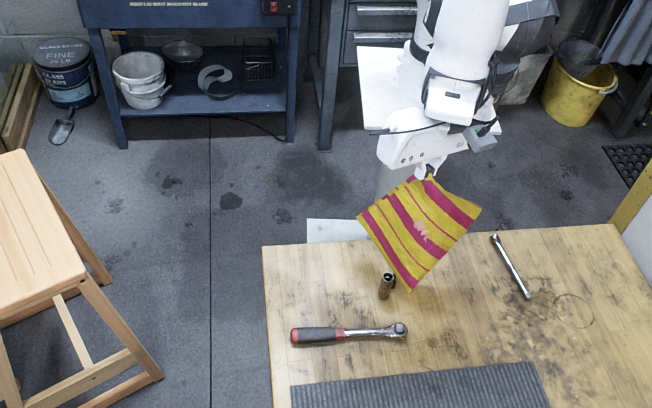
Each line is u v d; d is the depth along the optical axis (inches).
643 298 44.35
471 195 99.34
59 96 102.88
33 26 104.92
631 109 107.09
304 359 38.76
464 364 39.47
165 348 76.31
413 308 42.08
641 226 46.59
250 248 88.14
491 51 30.55
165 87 100.15
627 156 109.21
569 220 97.31
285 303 41.50
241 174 98.27
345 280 43.22
